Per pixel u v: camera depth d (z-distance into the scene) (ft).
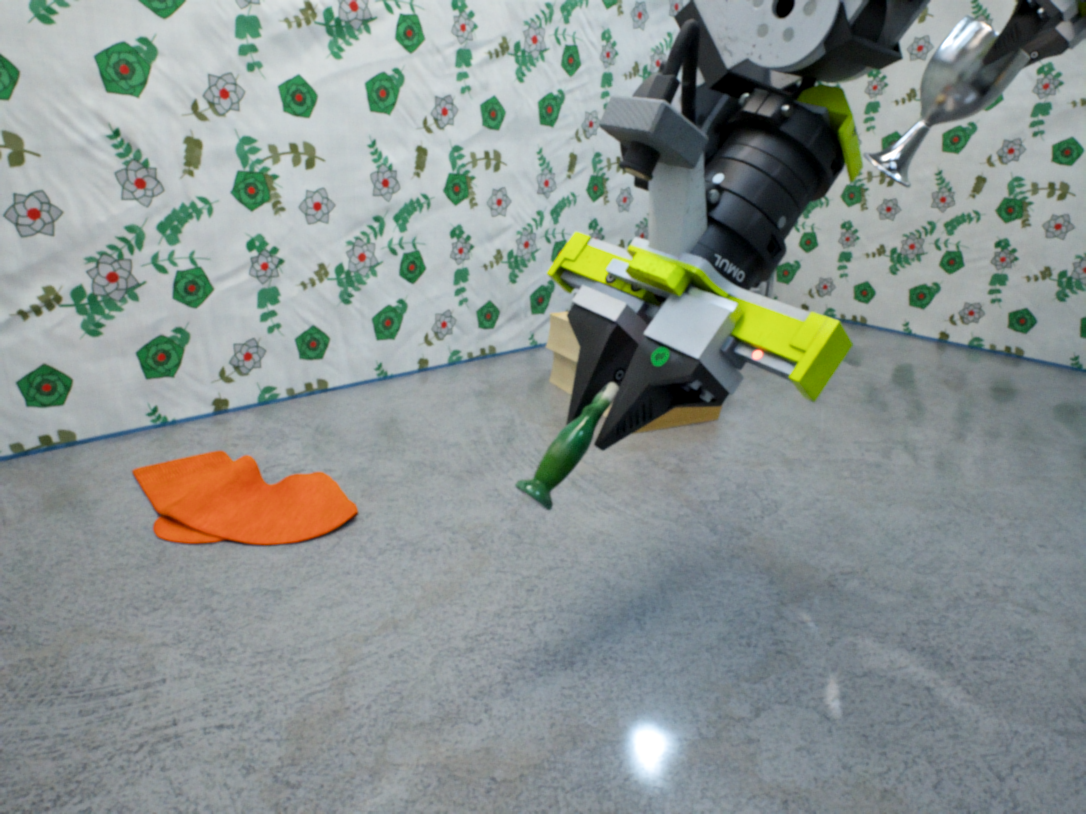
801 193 1.198
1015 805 1.020
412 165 2.527
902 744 1.122
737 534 1.728
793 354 1.042
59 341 1.913
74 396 1.975
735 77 1.190
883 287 3.892
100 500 1.725
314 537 1.618
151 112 1.918
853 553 1.669
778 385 2.877
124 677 1.174
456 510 1.771
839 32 1.045
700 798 1.011
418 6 2.376
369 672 1.218
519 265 3.017
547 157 2.962
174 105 1.952
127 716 1.096
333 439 2.145
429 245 2.671
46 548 1.518
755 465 2.120
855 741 1.124
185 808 0.952
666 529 1.734
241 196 2.145
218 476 1.704
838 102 1.168
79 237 1.880
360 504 1.775
